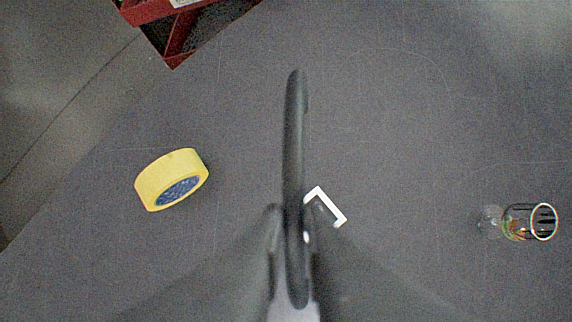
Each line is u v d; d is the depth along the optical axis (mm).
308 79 549
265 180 528
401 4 563
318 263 62
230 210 524
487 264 482
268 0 580
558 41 534
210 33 1000
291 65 555
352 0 570
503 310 467
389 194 512
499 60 535
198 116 552
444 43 546
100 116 1335
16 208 1301
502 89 526
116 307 509
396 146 523
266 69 557
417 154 519
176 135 549
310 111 541
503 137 513
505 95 524
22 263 533
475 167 509
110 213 536
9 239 1279
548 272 469
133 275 517
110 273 519
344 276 52
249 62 561
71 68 1394
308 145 532
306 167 527
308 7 572
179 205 530
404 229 502
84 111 1346
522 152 506
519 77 528
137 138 554
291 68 554
